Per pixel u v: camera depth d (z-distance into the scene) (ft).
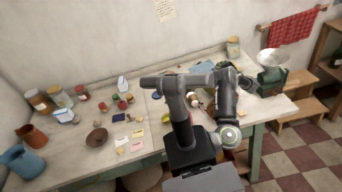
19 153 4.305
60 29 4.823
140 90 5.516
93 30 4.958
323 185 5.871
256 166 5.572
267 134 7.059
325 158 6.298
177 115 2.081
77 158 4.450
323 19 6.115
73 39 5.007
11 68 5.198
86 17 4.758
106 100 5.514
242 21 5.601
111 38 5.154
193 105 4.660
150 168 5.556
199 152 2.450
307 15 5.545
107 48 5.296
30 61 5.165
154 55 5.685
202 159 2.387
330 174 6.017
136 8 4.834
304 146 6.607
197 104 4.668
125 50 5.423
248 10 5.446
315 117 6.879
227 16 5.420
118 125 4.831
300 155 6.449
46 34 4.841
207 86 1.940
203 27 5.465
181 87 1.830
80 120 5.197
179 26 5.309
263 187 6.034
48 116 5.532
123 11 4.820
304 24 5.709
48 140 4.964
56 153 4.658
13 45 4.881
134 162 4.437
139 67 5.832
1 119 4.863
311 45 6.615
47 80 5.554
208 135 2.653
